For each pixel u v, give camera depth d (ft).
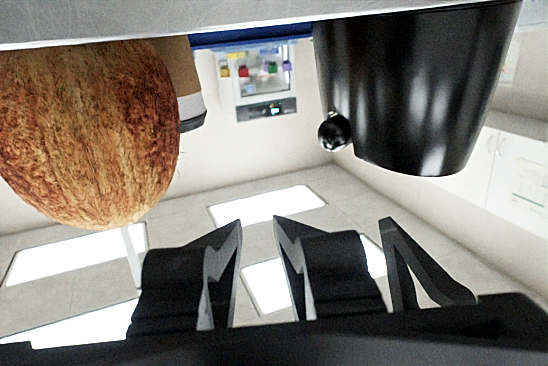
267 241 11.120
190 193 14.485
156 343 0.314
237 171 14.802
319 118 15.131
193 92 1.111
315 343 0.249
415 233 10.859
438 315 0.316
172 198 14.313
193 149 13.848
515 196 7.121
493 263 9.316
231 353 0.249
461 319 0.309
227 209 13.234
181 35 1.059
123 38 0.509
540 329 0.293
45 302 9.492
